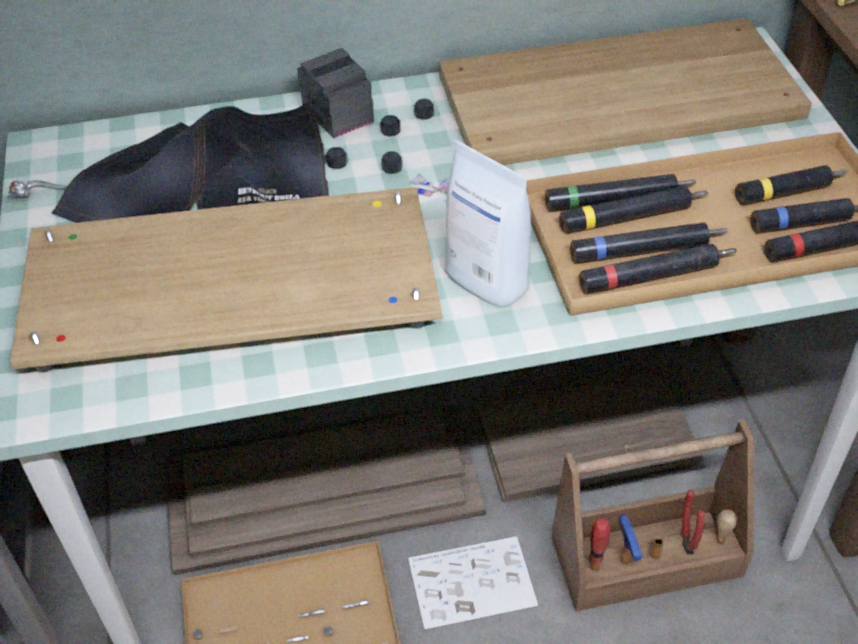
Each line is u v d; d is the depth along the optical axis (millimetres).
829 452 1812
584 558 1992
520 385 2365
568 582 2018
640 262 1476
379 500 2131
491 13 1808
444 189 1639
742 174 1647
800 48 1896
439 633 1976
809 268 1493
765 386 2350
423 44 1823
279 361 1415
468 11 1796
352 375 1397
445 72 1795
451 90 1760
